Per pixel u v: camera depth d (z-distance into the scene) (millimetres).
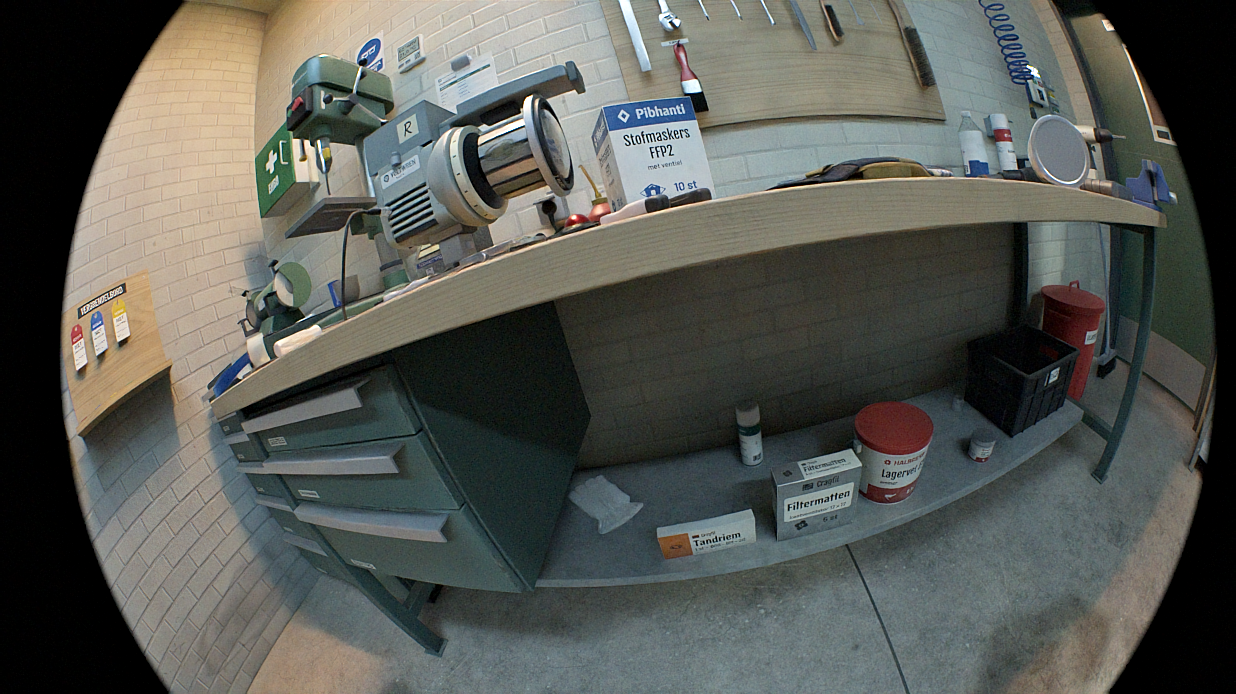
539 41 710
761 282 943
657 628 713
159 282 367
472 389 482
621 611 784
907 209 187
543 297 227
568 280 222
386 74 721
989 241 803
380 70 709
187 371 525
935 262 864
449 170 428
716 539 708
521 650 689
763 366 1034
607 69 745
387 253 794
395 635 708
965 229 806
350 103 525
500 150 438
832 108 721
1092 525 294
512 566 458
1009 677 191
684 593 800
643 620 744
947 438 761
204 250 596
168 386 420
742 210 200
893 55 611
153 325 346
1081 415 494
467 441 441
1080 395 632
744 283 947
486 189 503
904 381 1023
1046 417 585
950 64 580
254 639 418
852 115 729
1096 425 421
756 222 202
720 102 750
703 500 893
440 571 461
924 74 578
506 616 804
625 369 1063
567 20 682
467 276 224
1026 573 380
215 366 674
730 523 690
